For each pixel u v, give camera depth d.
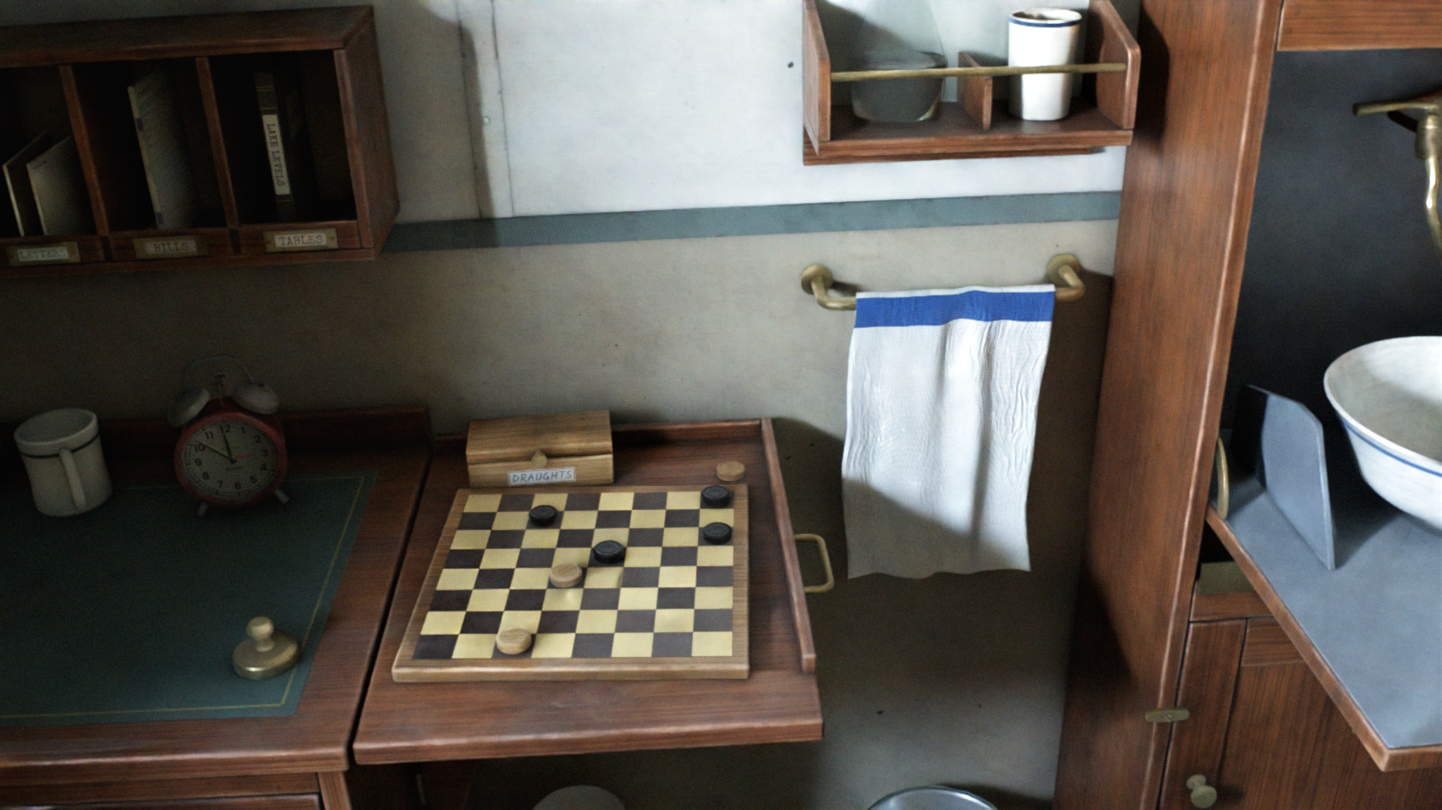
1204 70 1.182
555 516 1.313
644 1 1.310
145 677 1.135
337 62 1.173
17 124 1.307
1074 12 1.280
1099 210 1.428
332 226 1.240
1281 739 1.422
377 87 1.298
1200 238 1.214
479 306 1.445
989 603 1.657
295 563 1.288
